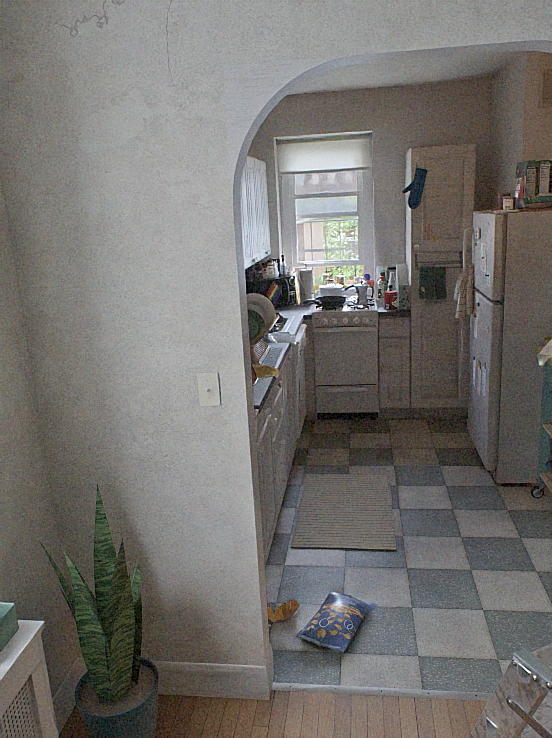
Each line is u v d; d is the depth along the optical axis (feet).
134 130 5.969
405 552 10.430
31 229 6.351
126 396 6.706
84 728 7.219
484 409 12.517
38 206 6.280
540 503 11.810
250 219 14.364
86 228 6.278
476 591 9.311
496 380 11.975
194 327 6.409
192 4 5.617
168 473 6.887
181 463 6.835
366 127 16.605
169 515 7.024
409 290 15.780
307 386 16.509
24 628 5.203
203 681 7.532
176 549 7.129
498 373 11.966
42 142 6.107
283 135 16.916
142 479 6.946
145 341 6.515
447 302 15.566
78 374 6.709
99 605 6.707
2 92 6.029
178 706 7.464
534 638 8.273
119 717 6.307
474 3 5.342
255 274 16.675
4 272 6.283
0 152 6.184
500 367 11.936
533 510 11.567
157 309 6.408
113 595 6.063
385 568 10.011
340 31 5.526
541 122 12.897
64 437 6.930
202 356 6.481
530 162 12.292
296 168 17.523
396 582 9.633
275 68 5.671
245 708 7.381
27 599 6.593
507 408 12.089
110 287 6.409
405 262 17.307
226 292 6.272
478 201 16.742
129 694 6.625
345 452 14.678
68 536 7.263
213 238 6.146
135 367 6.606
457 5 5.362
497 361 11.879
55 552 7.205
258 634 7.293
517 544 10.487
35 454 6.809
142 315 6.445
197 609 7.307
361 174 17.596
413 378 16.179
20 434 6.519
